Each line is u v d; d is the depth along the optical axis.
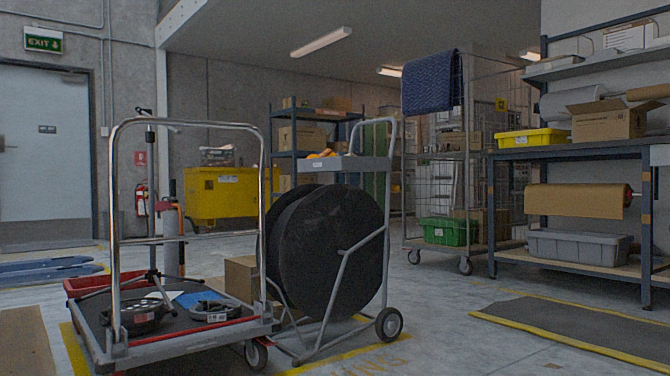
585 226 3.238
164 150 5.831
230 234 1.514
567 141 3.137
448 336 1.964
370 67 6.904
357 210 1.901
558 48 3.366
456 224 3.220
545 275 3.169
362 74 7.355
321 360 1.717
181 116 6.074
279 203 1.900
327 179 7.178
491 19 4.900
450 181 5.858
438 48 5.950
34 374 1.355
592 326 2.048
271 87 6.889
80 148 5.454
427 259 3.839
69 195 5.392
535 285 2.878
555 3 3.378
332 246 1.824
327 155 2.063
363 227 1.923
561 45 3.348
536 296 2.557
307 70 7.045
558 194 2.818
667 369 1.585
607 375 1.571
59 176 5.329
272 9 4.531
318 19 4.824
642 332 1.952
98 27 5.446
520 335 1.970
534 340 1.908
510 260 2.946
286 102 4.469
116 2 5.585
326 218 1.804
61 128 5.335
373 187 7.574
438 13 4.697
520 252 3.030
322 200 1.791
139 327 1.450
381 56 6.297
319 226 1.784
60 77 5.324
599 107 2.523
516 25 5.106
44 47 5.094
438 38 5.528
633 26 2.965
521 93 6.572
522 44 5.834
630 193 2.528
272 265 1.850
